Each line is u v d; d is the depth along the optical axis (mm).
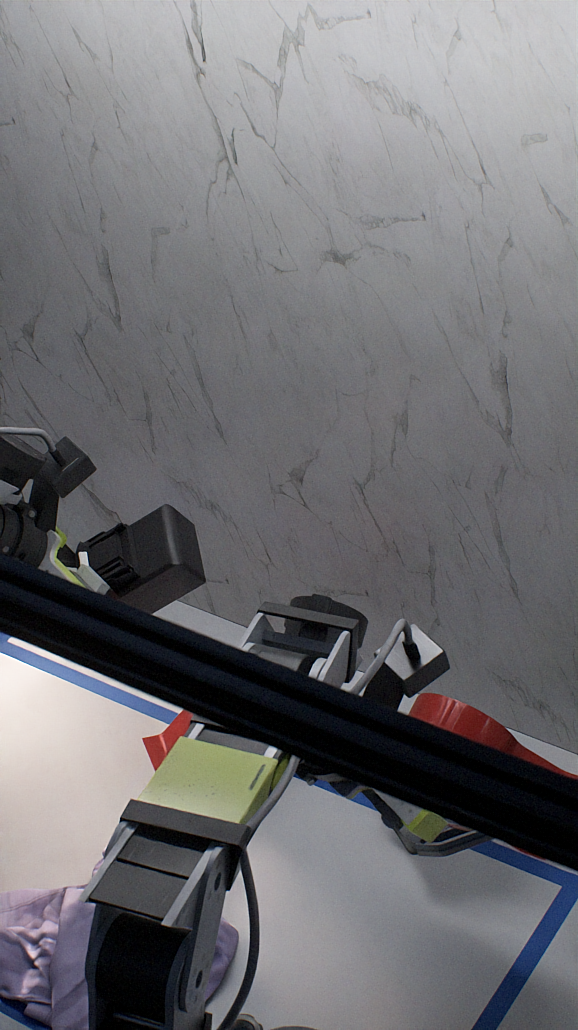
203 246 1640
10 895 1603
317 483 1731
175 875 997
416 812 1259
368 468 1681
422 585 1728
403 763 523
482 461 1595
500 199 1424
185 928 1024
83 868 1632
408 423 1620
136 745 1769
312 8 1420
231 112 1530
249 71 1493
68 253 1747
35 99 1653
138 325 1749
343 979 1515
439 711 1382
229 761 1087
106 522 1954
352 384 1632
